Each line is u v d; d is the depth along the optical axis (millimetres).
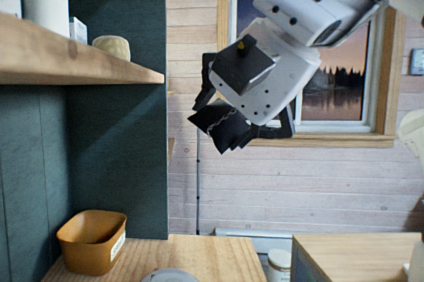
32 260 459
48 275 501
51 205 521
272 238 1831
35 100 466
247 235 1903
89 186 611
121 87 572
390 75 1654
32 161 458
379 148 1734
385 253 646
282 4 203
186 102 1822
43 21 374
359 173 1768
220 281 480
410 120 543
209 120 370
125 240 611
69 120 595
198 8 1735
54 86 531
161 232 608
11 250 405
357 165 1763
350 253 647
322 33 202
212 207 1904
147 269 514
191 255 555
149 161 589
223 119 370
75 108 589
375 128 1778
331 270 589
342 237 715
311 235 725
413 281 534
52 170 524
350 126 1808
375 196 1778
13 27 84
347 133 1766
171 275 444
